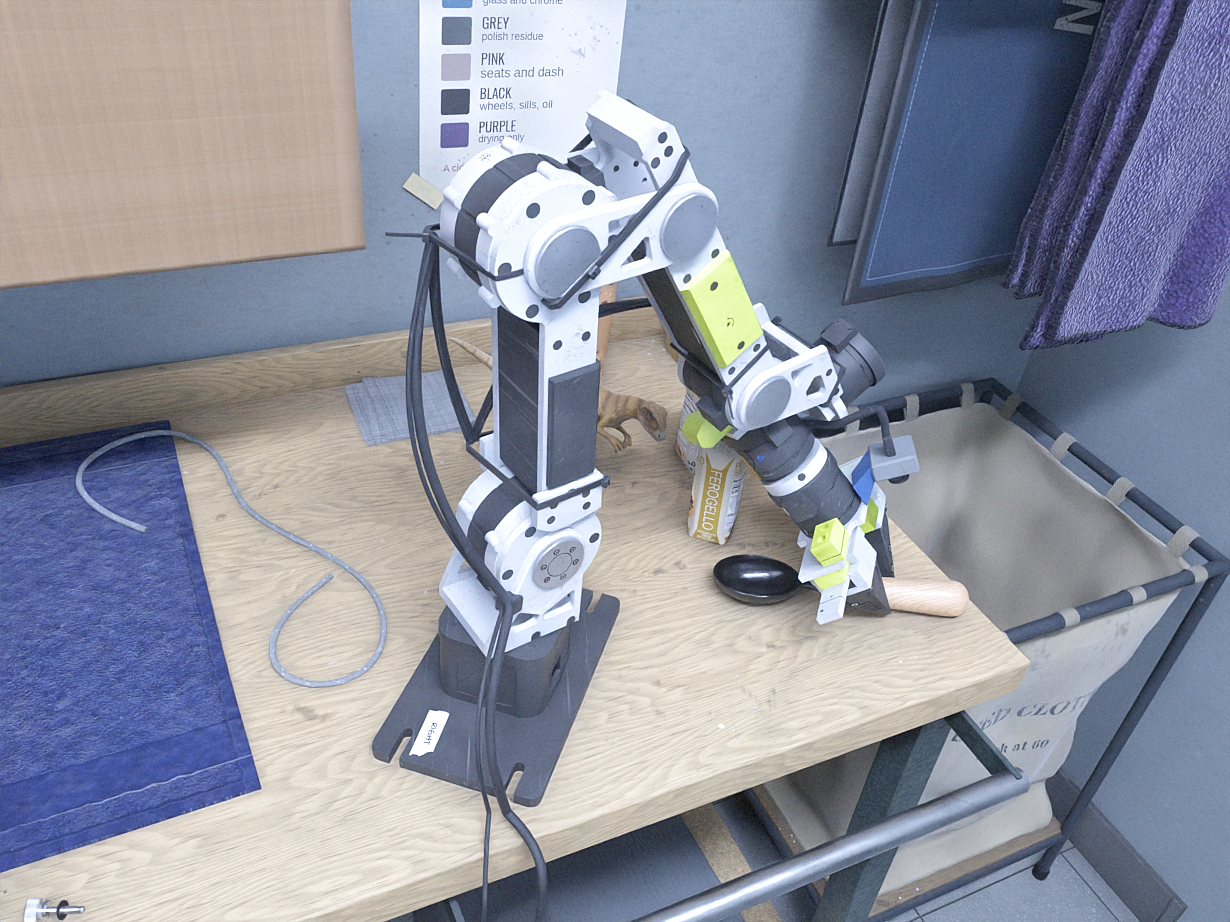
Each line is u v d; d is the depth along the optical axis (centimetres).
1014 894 166.8
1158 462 146.7
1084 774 171.0
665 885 135.4
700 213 59.8
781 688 82.2
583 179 55.7
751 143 118.5
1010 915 163.8
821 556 80.7
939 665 85.7
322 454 100.9
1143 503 136.9
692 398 99.9
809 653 85.5
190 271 99.6
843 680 83.4
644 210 57.3
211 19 58.7
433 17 95.2
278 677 78.6
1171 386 142.5
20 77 56.3
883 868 108.2
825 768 150.5
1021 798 161.3
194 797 69.4
